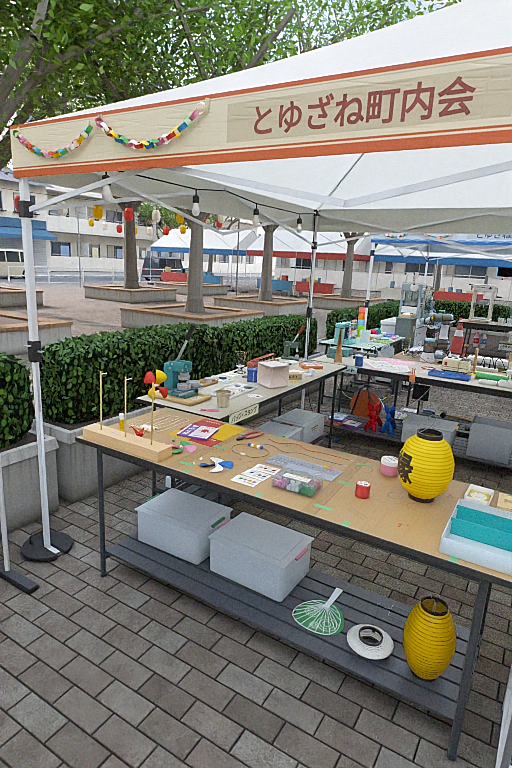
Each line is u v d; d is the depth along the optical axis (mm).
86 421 3097
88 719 1621
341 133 1332
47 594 2205
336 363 4112
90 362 3016
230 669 1847
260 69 2140
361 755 1547
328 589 2143
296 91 1375
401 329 5927
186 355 3805
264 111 1437
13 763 1471
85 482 3060
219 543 2167
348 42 2225
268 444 2211
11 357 2674
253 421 4718
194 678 1799
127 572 2381
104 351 3106
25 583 2228
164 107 1618
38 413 2346
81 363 2963
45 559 2423
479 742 1609
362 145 1309
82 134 1833
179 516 2341
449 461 1664
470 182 3541
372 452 4081
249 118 1466
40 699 1684
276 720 1651
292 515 1697
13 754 1497
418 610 1661
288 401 5349
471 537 1498
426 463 1650
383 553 2646
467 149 3218
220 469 1903
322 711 1694
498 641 2054
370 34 2252
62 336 7783
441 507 1704
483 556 1367
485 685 1833
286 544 2153
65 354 2939
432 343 4344
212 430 2317
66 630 1997
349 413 5128
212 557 2206
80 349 2980
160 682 1775
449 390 6328
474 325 7978
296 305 14142
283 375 3234
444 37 1981
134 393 3395
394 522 1588
